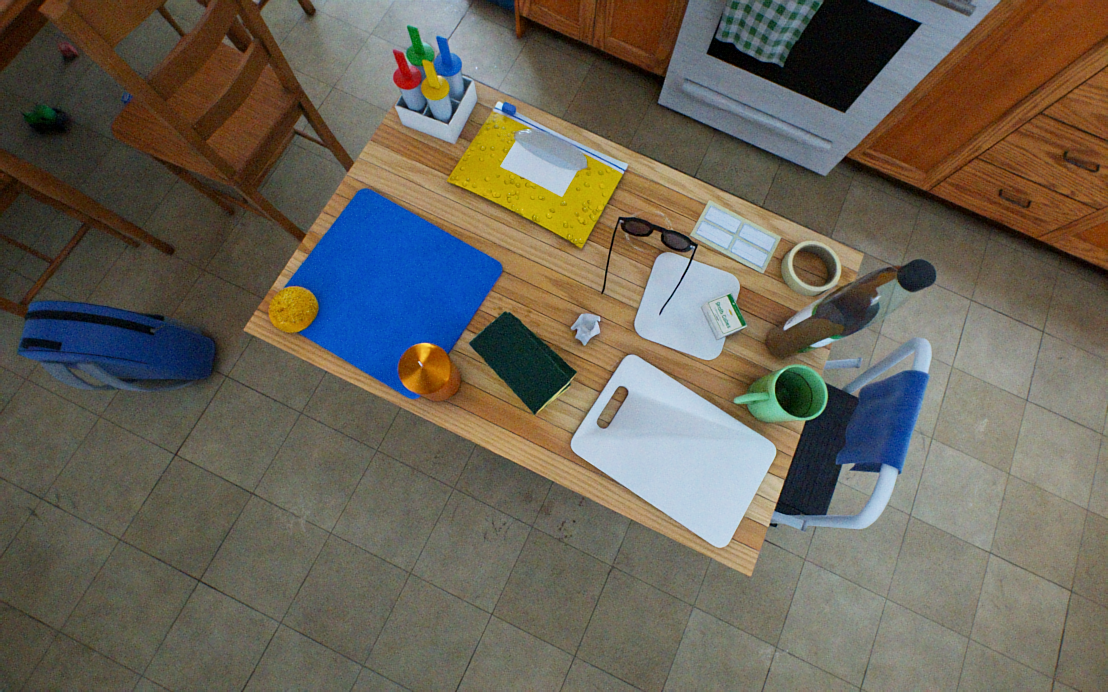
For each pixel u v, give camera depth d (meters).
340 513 1.515
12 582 1.427
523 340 0.643
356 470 1.545
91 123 1.768
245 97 1.168
